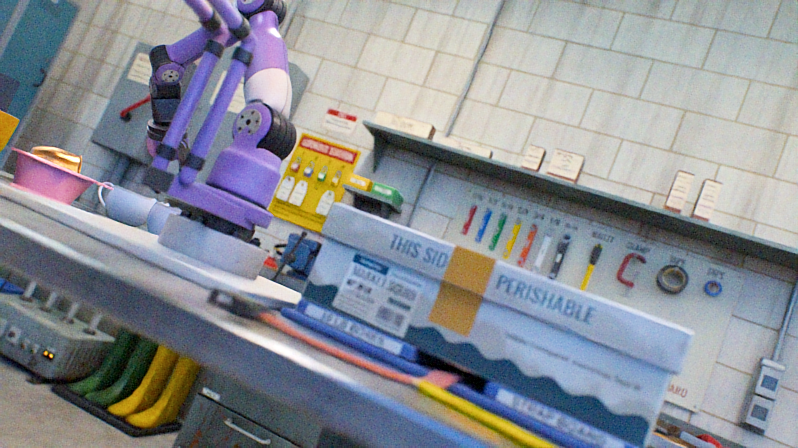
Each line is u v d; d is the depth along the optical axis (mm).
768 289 2561
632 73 2921
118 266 555
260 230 3267
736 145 2723
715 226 2446
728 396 2511
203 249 830
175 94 1099
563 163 2705
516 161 2972
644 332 604
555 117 2971
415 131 2946
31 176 1063
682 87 2844
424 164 3099
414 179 3095
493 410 611
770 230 2610
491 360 642
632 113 2877
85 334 3026
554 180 2658
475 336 652
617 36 2983
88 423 2622
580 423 598
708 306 2592
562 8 3093
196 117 3342
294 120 3369
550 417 605
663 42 2916
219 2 695
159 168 743
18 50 3262
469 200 2975
